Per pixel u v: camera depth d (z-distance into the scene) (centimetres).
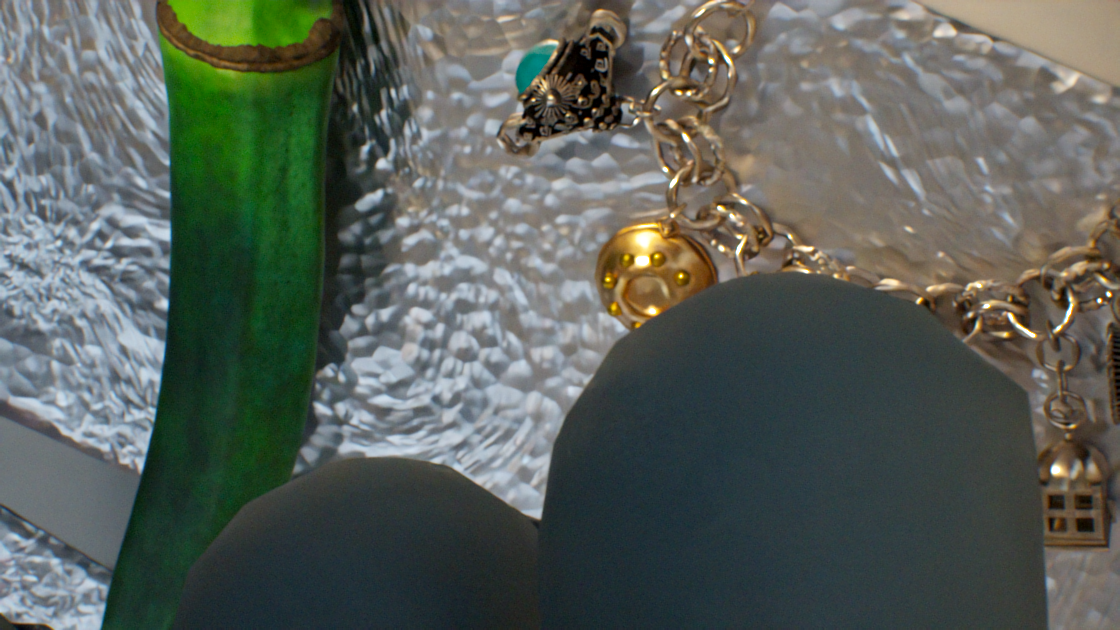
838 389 9.5
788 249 30.1
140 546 33.1
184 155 29.8
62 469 35.4
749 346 9.6
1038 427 30.3
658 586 9.3
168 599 33.2
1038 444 30.4
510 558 12.1
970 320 29.3
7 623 13.6
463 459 33.1
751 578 9.2
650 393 9.7
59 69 32.1
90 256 33.4
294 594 11.7
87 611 36.5
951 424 9.5
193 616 12.1
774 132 29.5
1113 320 29.3
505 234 31.3
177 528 32.6
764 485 9.3
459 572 11.8
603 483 9.7
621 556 9.5
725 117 29.6
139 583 33.4
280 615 11.7
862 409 9.4
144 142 32.2
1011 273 29.4
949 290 29.4
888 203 29.4
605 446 9.8
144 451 34.7
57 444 35.2
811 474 9.3
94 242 33.3
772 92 29.2
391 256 31.9
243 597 11.9
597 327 31.5
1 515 36.1
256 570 11.9
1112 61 27.8
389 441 33.4
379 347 32.7
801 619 9.0
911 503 9.3
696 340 9.8
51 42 31.9
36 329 34.3
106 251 33.3
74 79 32.1
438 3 30.0
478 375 32.4
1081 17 27.7
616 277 30.5
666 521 9.4
